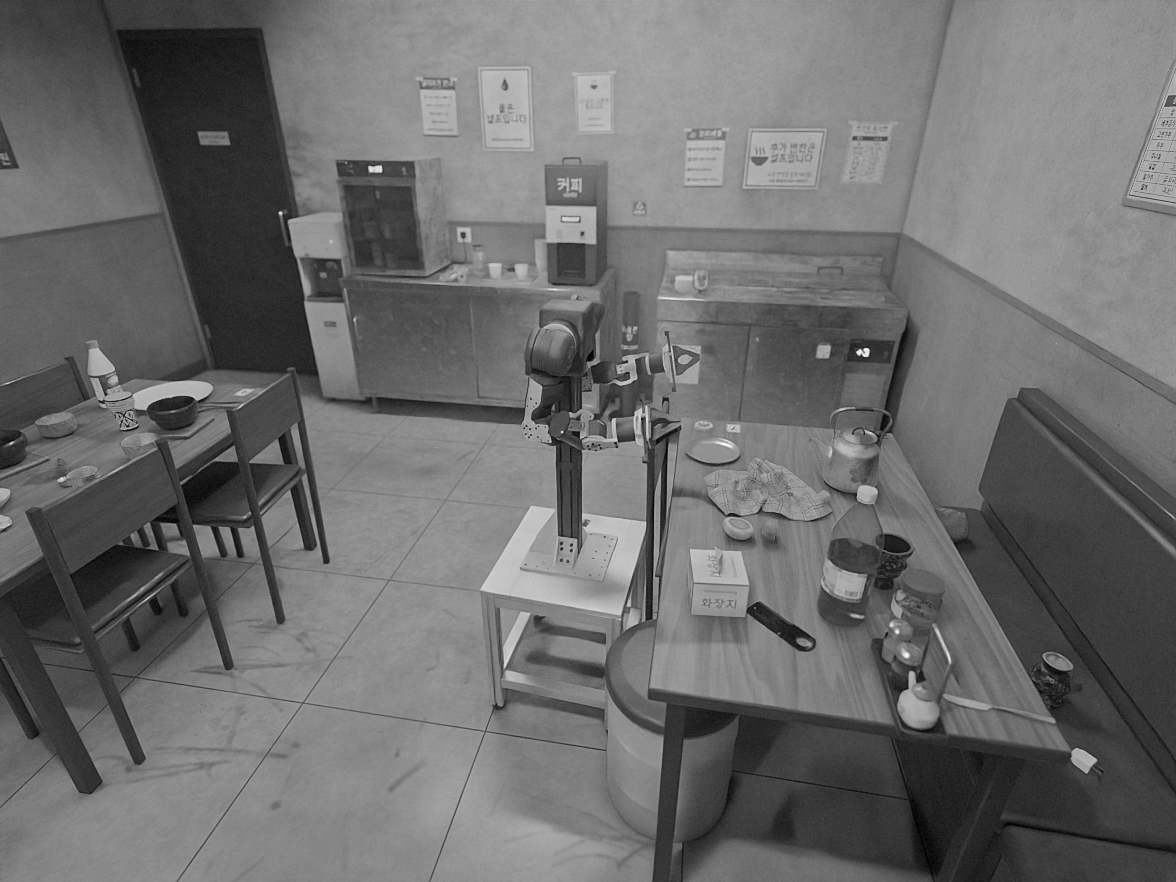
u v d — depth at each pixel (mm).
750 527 1552
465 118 3595
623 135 3490
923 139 3243
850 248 3536
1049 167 2033
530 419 1561
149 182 4060
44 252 3448
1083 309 1794
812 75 3217
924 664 1205
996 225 2362
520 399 3737
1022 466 1869
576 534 1835
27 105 3315
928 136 3173
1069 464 1644
